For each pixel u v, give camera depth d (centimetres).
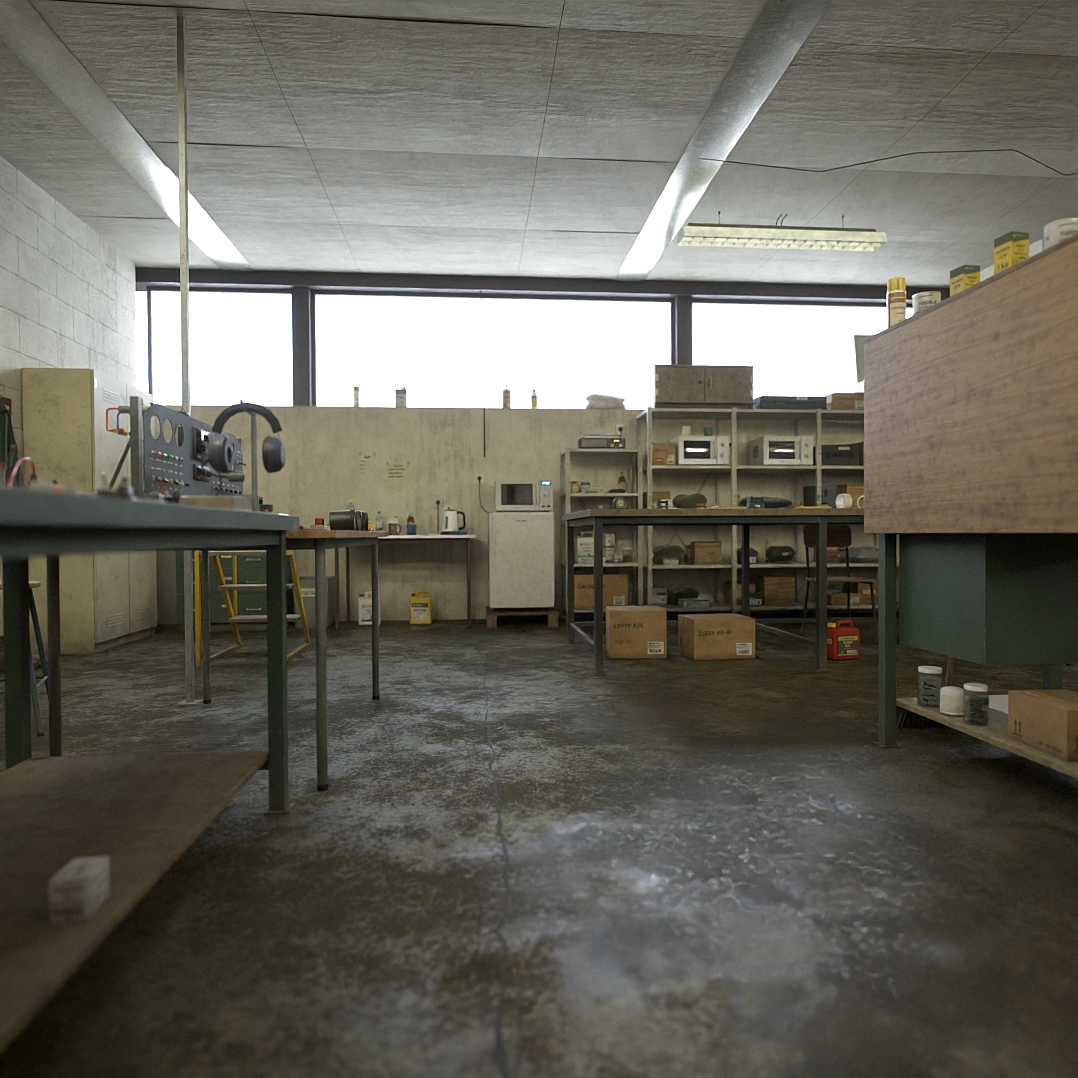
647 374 691.7
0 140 456.5
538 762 257.8
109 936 147.3
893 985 129.9
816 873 172.7
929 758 259.6
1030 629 228.5
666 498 683.1
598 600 415.0
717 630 464.6
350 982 131.7
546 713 328.0
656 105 421.4
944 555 246.4
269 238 606.6
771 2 339.7
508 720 316.1
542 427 698.7
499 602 633.3
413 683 395.9
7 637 205.3
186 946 143.6
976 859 179.5
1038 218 575.3
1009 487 203.3
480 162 485.9
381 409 685.1
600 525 414.5
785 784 233.7
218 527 149.9
